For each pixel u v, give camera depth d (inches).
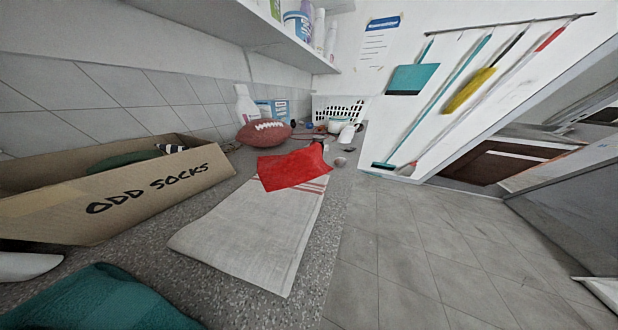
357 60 37.24
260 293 5.58
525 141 44.61
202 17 11.53
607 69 42.09
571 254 33.90
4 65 7.43
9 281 5.44
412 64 31.99
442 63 31.90
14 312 4.31
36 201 5.17
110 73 10.39
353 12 31.22
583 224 34.08
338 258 32.80
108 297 4.25
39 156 7.89
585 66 25.28
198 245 6.70
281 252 6.66
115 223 7.43
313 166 13.47
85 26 9.03
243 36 15.14
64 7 8.27
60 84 8.92
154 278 5.96
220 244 6.71
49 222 5.62
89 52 9.49
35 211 5.24
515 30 25.48
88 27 9.13
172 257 6.74
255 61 21.46
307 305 5.28
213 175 11.60
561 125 51.61
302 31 19.09
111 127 11.42
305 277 6.10
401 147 51.27
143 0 9.55
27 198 4.99
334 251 7.14
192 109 16.15
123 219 7.66
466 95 32.40
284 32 14.24
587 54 24.53
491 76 30.60
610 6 21.10
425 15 27.93
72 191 5.77
